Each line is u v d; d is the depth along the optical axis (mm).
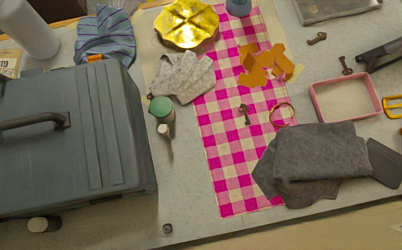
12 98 599
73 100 592
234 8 780
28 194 546
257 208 671
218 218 670
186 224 670
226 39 787
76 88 598
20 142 574
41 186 549
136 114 644
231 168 698
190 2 777
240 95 744
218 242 648
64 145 568
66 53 800
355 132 677
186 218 673
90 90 596
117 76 601
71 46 805
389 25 778
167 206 682
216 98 744
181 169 703
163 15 771
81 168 555
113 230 673
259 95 741
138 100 709
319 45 772
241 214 669
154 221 675
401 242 284
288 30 787
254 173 682
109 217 681
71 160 559
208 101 743
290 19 796
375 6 777
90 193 541
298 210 667
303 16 792
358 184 675
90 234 673
